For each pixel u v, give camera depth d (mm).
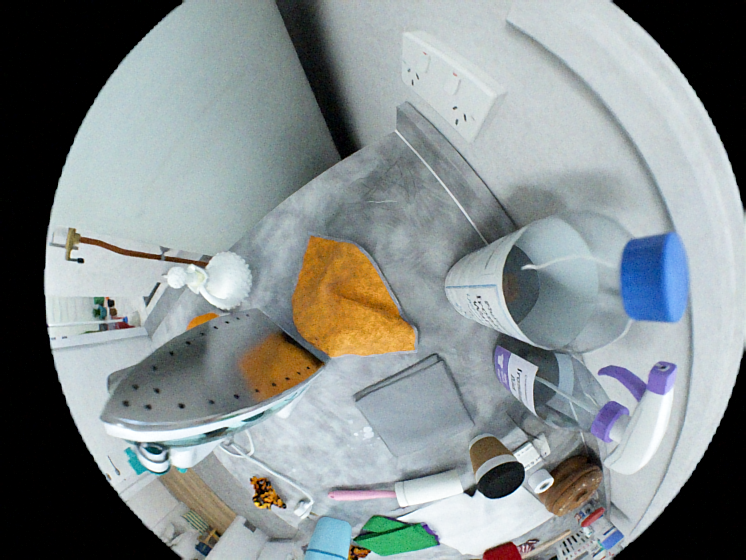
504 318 132
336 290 297
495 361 282
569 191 145
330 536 231
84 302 837
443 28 112
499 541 279
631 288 53
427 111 243
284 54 201
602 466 233
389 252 306
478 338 302
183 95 105
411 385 293
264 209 387
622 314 146
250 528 1037
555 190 160
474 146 221
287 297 304
